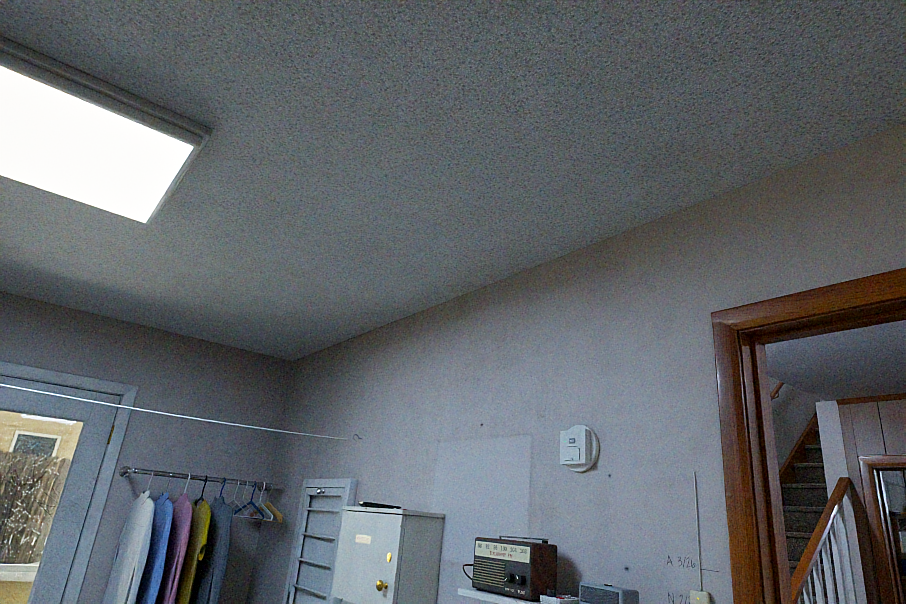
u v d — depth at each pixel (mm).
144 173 1573
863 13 994
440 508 2083
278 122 1406
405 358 2572
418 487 2223
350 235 1943
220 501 2897
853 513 3230
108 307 2914
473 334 2225
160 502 2789
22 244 2246
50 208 1938
